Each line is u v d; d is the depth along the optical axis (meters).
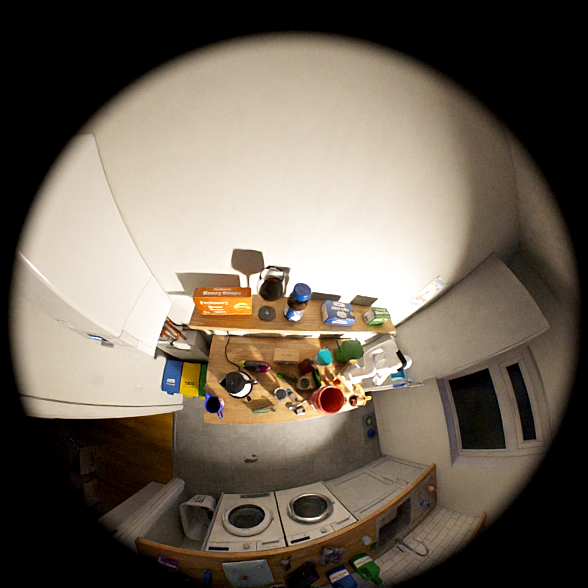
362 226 0.353
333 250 0.435
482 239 0.286
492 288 0.356
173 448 0.850
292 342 1.048
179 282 0.464
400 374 0.969
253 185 0.240
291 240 0.393
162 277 0.419
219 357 0.842
